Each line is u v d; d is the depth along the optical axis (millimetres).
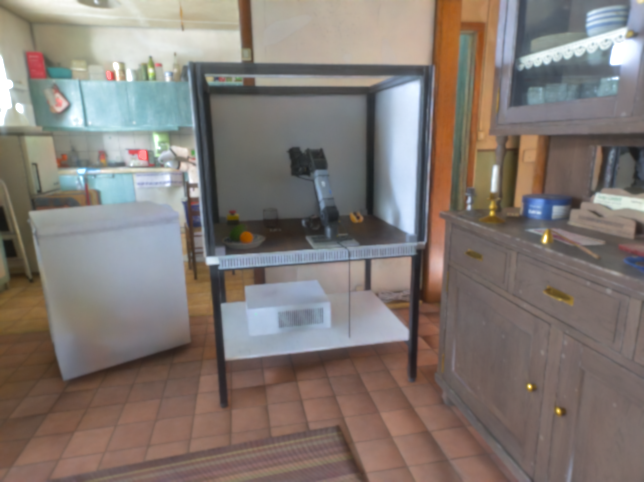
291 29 2619
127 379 2244
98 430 1860
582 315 1127
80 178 5236
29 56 5120
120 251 2172
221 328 1897
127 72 5394
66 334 2097
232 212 2450
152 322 2337
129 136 5825
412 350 2120
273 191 2578
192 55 5750
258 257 1816
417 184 1938
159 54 5674
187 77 5502
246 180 2532
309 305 2213
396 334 2177
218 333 1899
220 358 1929
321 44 2671
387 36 2736
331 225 2009
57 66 5494
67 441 1799
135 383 2209
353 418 1897
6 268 3596
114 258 2162
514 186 3965
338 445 1725
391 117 2297
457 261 1753
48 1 4544
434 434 1789
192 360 2418
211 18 5197
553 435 1271
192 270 4074
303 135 2537
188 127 5938
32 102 5203
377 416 1908
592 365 1111
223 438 1789
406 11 2723
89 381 2236
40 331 2837
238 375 2256
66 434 1842
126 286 2221
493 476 1571
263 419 1902
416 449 1707
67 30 5426
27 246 3940
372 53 2742
